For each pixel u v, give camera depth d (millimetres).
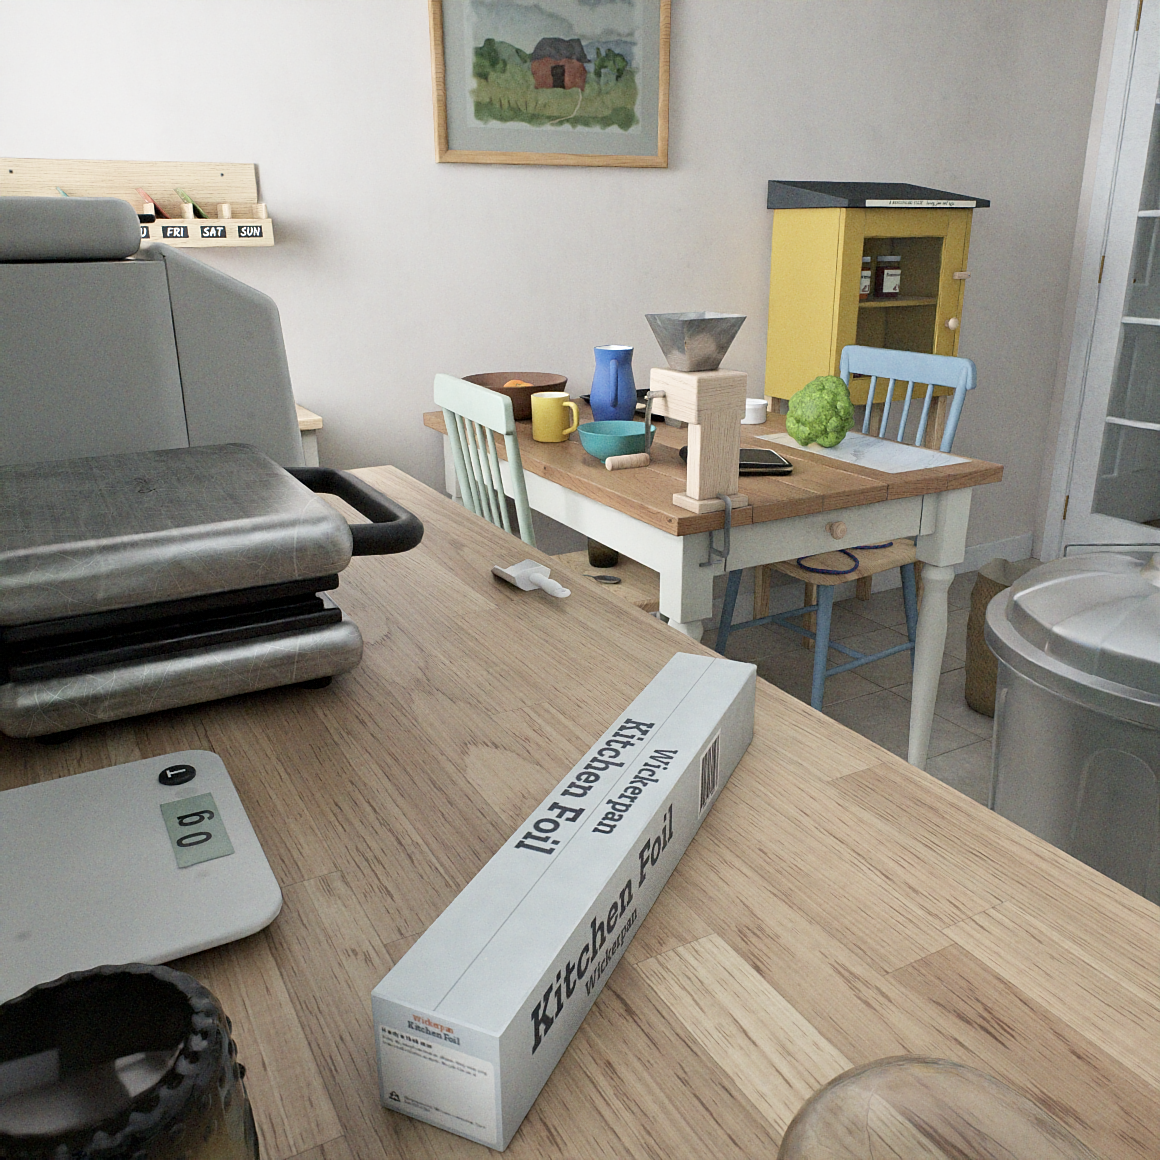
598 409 2289
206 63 2133
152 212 2057
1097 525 3637
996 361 3520
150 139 2122
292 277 2333
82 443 855
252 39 2161
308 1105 352
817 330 2805
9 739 607
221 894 435
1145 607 1297
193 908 426
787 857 489
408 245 2440
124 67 2065
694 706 534
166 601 597
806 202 2728
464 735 608
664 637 752
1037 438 3736
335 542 631
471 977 342
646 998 400
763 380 3060
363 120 2313
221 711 640
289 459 948
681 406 1630
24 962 395
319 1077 364
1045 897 459
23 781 560
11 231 790
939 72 3058
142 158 2125
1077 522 3705
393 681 681
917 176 3128
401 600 829
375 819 522
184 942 406
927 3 2968
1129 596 1330
